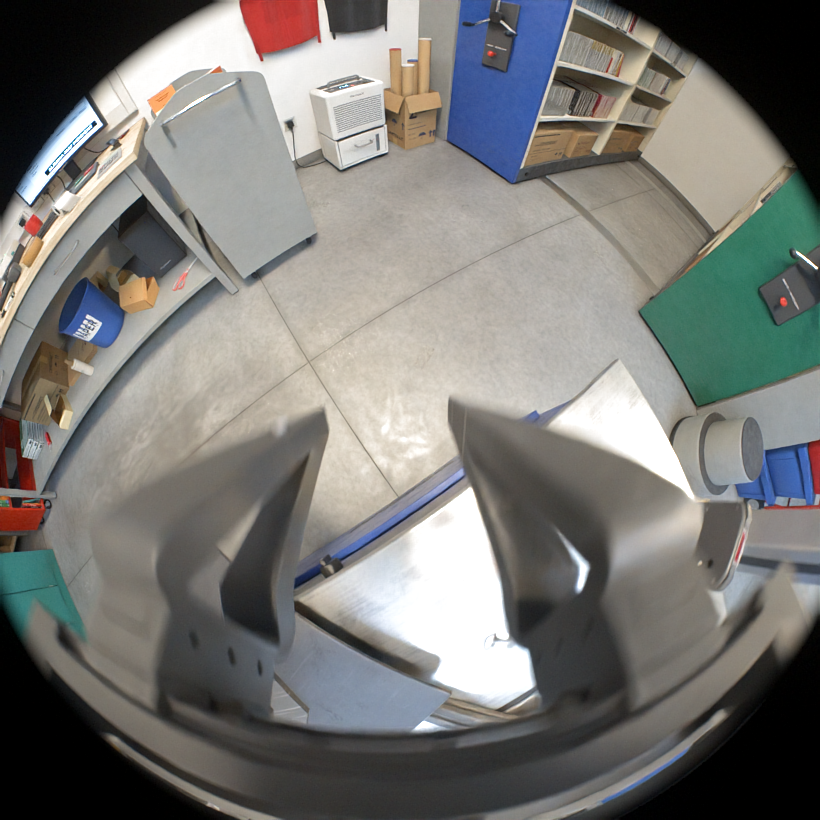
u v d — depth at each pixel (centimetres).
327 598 26.3
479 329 118.2
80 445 105.3
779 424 60.7
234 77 33.7
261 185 77.9
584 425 30.0
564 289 123.4
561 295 122.6
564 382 114.5
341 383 113.3
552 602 5.6
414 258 124.8
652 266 130.2
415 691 21.0
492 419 7.1
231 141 54.5
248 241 96.9
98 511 98.6
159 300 100.0
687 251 136.8
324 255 125.2
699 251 122.1
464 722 20.8
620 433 29.8
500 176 139.5
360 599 26.3
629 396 30.7
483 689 23.9
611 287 125.0
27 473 84.2
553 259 126.8
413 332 117.6
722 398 92.5
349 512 104.2
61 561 87.3
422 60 82.4
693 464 91.0
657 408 113.0
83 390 91.6
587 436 5.3
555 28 34.2
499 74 76.3
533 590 5.7
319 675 21.1
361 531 61.1
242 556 6.1
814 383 36.3
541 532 6.5
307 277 122.8
